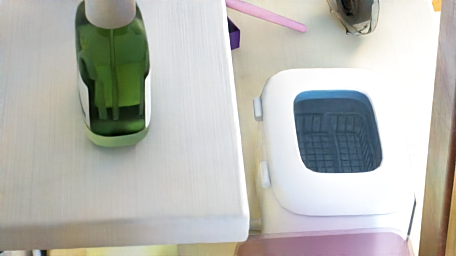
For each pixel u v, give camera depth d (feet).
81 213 1.978
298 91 3.601
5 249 1.977
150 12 2.364
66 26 2.308
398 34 4.405
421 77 4.248
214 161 2.094
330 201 3.311
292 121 3.504
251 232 3.657
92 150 2.082
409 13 4.500
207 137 2.134
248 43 4.283
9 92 2.163
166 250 3.247
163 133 2.130
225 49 2.308
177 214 1.998
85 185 2.023
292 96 3.580
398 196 3.352
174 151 2.101
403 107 4.127
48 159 2.057
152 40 2.305
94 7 1.950
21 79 2.191
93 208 1.989
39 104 2.149
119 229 1.983
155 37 2.312
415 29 4.436
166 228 1.998
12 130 2.097
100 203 1.998
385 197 3.342
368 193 3.343
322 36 4.353
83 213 1.979
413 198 3.426
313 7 4.467
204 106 2.189
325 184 3.344
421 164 3.939
